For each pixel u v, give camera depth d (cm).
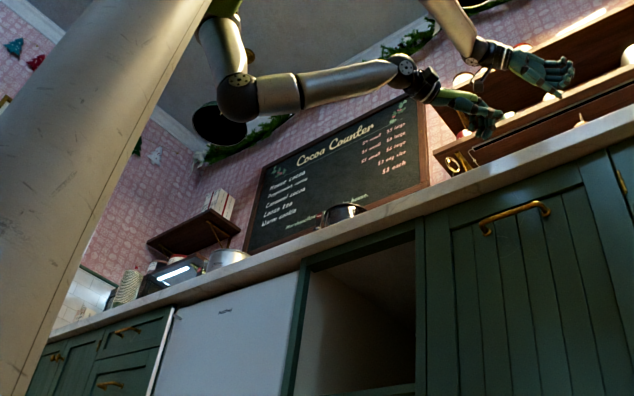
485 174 95.1
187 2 67.9
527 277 81.2
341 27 274.2
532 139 155.8
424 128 212.2
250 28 281.5
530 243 84.5
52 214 41.5
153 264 276.4
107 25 55.7
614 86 134.4
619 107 140.2
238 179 312.8
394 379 135.7
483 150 162.7
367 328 134.3
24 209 39.5
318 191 241.5
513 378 72.6
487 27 227.3
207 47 100.4
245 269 133.7
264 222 258.7
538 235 84.3
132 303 169.7
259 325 122.8
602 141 82.7
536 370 70.8
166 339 149.9
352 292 134.8
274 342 115.4
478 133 103.9
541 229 84.5
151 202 314.0
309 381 108.8
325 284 126.6
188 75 314.4
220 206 274.1
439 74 232.0
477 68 215.0
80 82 49.2
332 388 114.0
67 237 42.8
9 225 38.1
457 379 78.5
